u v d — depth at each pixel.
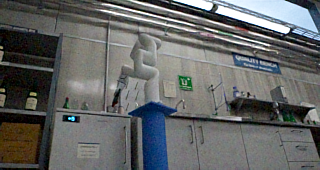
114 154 1.709
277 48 4.064
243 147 2.132
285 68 4.101
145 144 1.347
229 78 3.430
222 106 3.139
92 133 1.716
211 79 3.281
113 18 3.097
